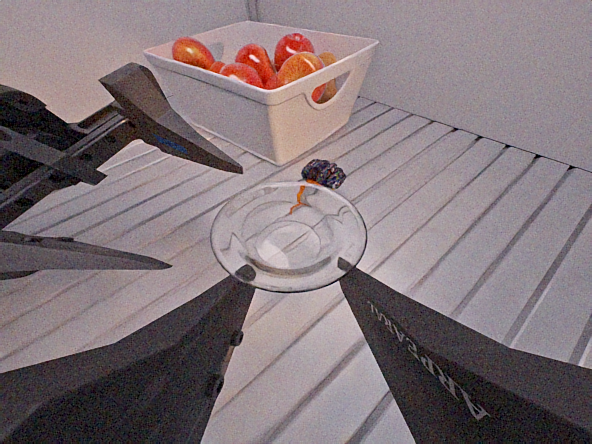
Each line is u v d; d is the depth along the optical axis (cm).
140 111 9.0
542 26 23.0
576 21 21.4
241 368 18.5
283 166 33.8
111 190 32.6
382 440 15.5
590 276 21.5
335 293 21.8
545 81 26.0
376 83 41.1
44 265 6.4
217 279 23.3
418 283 22.5
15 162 7.5
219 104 27.8
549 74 25.4
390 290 5.5
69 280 24.2
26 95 7.3
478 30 26.5
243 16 46.9
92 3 32.5
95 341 21.3
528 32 24.0
